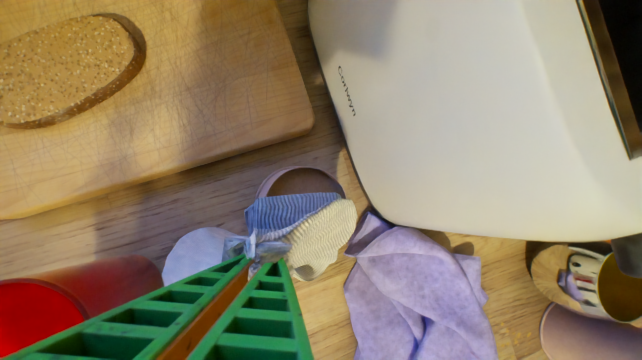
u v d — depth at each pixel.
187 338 0.054
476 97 0.104
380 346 0.243
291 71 0.240
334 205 0.135
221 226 0.244
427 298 0.258
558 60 0.085
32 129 0.202
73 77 0.196
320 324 0.256
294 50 0.264
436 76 0.118
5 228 0.214
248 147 0.233
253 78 0.234
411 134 0.149
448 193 0.141
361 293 0.259
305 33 0.267
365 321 0.251
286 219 0.155
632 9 0.103
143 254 0.231
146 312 0.060
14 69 0.190
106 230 0.227
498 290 0.294
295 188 0.177
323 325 0.257
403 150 0.163
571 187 0.090
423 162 0.149
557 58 0.085
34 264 0.217
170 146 0.219
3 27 0.202
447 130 0.123
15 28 0.203
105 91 0.203
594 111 0.087
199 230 0.170
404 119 0.151
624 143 0.088
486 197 0.120
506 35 0.089
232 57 0.232
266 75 0.236
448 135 0.123
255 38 0.236
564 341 0.278
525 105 0.090
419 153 0.149
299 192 0.178
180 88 0.223
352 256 0.245
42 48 0.194
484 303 0.279
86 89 0.197
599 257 0.238
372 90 0.174
